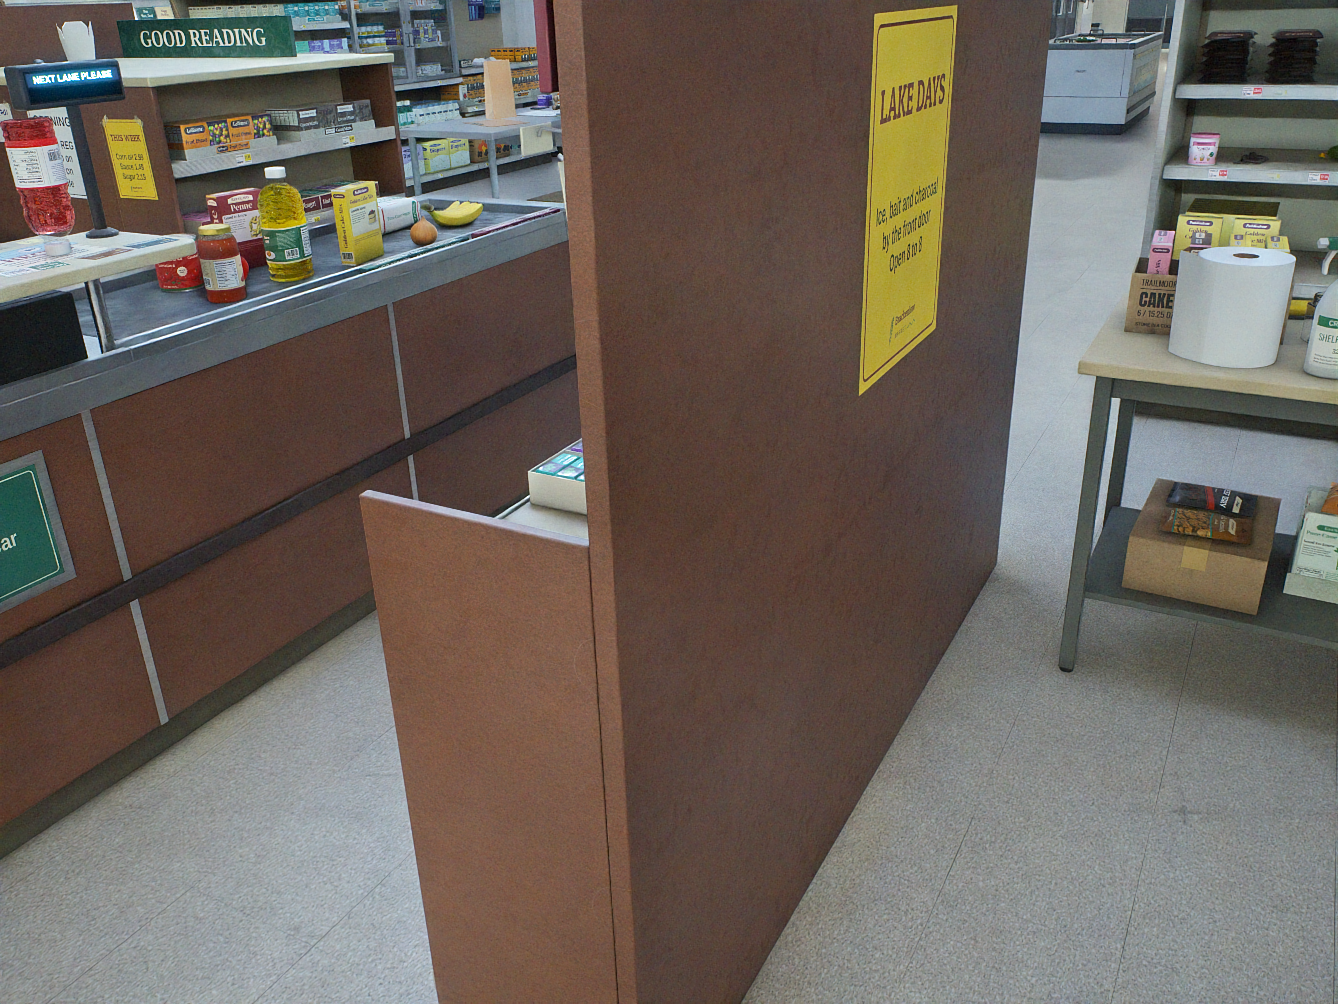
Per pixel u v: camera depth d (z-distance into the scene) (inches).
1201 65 159.54
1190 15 146.12
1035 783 88.90
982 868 80.61
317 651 110.50
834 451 68.12
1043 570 120.67
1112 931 74.92
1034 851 82.00
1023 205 102.96
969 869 80.57
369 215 114.26
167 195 114.95
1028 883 79.13
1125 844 82.35
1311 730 93.90
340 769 93.42
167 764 94.81
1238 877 79.00
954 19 74.44
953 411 92.92
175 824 87.82
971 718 96.98
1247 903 76.77
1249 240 93.69
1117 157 388.40
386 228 126.62
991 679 102.27
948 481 95.63
